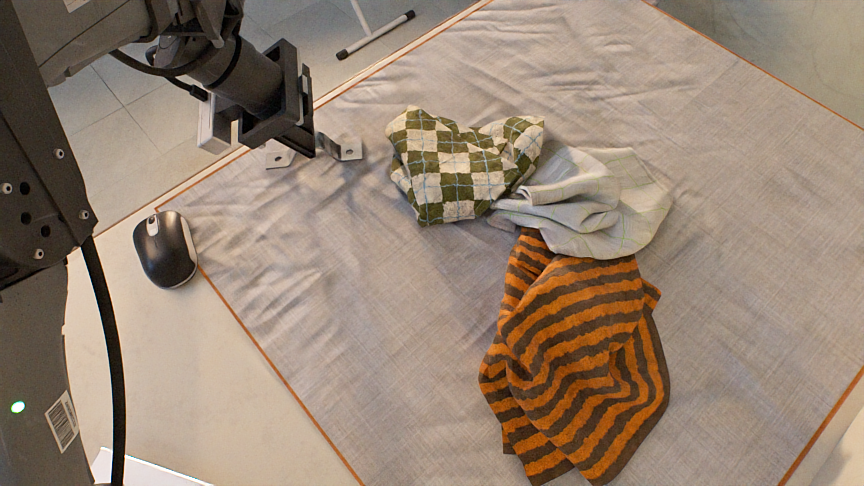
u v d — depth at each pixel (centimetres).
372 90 72.3
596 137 67.6
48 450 27.7
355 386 52.3
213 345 54.7
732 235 60.1
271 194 64.0
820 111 69.3
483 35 77.6
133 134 187.6
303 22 216.2
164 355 54.3
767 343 53.8
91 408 51.7
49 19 26.9
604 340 48.7
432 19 215.9
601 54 75.2
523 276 53.4
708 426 49.8
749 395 51.2
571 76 73.1
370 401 51.5
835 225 60.6
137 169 179.7
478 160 62.2
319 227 61.5
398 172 64.3
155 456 49.4
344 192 63.9
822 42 142.9
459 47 76.4
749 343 53.8
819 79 149.1
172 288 57.5
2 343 24.6
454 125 66.4
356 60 204.5
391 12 218.5
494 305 56.3
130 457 48.0
